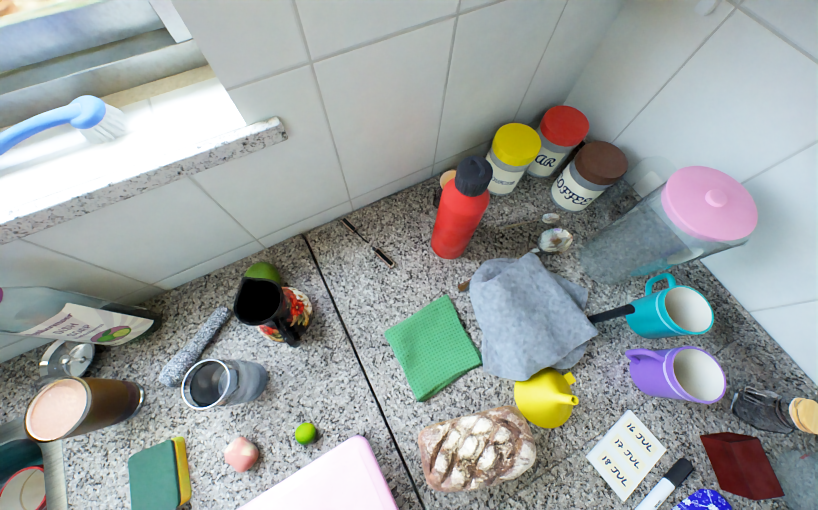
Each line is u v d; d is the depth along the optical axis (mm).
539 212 673
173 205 430
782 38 384
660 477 494
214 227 507
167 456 465
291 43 324
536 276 569
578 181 643
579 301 590
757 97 426
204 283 600
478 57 466
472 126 614
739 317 552
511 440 426
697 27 450
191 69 411
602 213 675
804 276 462
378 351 558
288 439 504
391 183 651
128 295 551
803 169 416
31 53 352
